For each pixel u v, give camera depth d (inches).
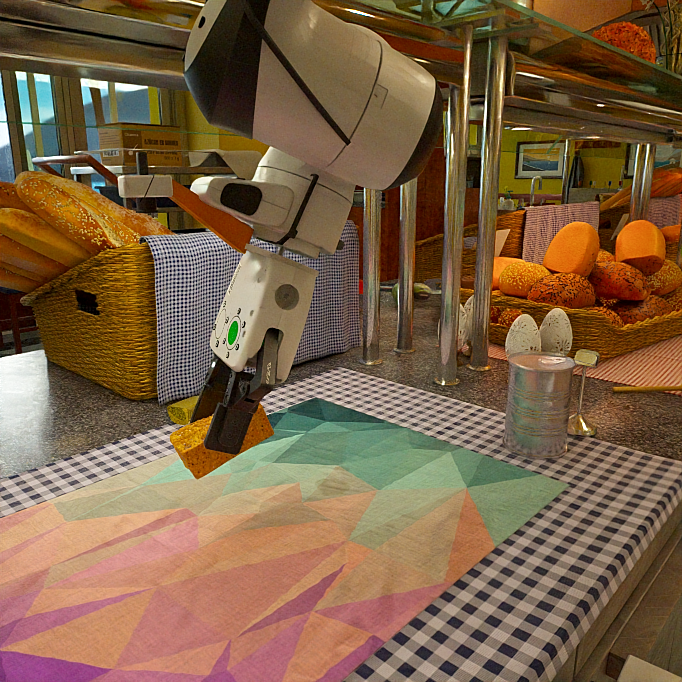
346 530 21.94
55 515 22.95
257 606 18.01
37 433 30.53
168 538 21.47
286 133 15.64
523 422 27.41
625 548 20.67
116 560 20.24
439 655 16.21
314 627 17.20
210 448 19.80
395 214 150.02
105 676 15.51
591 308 43.94
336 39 14.91
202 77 14.67
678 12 77.81
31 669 15.72
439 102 16.30
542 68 38.68
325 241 19.56
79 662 15.96
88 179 197.39
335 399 35.02
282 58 14.08
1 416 32.72
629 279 46.33
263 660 16.02
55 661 15.99
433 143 16.73
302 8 14.33
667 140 68.21
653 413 32.87
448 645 16.56
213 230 19.34
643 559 32.02
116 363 34.86
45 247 32.75
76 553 20.61
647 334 45.11
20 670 15.69
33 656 16.14
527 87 37.45
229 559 20.28
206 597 18.44
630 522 22.28
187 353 34.15
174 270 32.64
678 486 24.96
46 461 27.50
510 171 360.95
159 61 22.16
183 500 24.00
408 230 42.02
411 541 21.26
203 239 34.12
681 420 31.91
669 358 42.71
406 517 22.75
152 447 28.82
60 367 41.20
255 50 14.07
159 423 31.74
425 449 28.45
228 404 19.34
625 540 21.14
